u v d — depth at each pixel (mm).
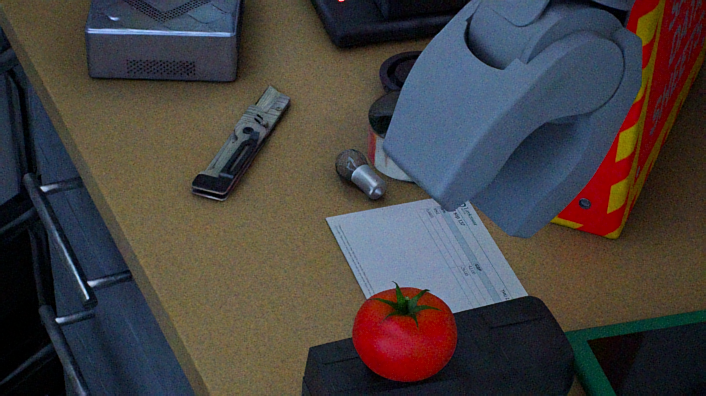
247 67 1273
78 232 1369
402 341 867
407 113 847
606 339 1016
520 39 811
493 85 810
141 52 1235
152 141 1189
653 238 1118
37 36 1299
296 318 1040
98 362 1430
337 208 1133
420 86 845
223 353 1012
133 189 1143
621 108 834
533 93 800
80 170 1193
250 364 1004
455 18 855
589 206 1105
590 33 809
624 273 1087
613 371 993
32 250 1830
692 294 1072
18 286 1863
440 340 874
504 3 826
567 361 923
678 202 1152
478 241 1107
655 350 1009
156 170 1161
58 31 1306
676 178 1175
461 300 1057
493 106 802
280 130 1206
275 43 1302
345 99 1242
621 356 1004
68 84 1245
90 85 1245
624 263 1095
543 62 799
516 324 945
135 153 1177
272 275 1073
